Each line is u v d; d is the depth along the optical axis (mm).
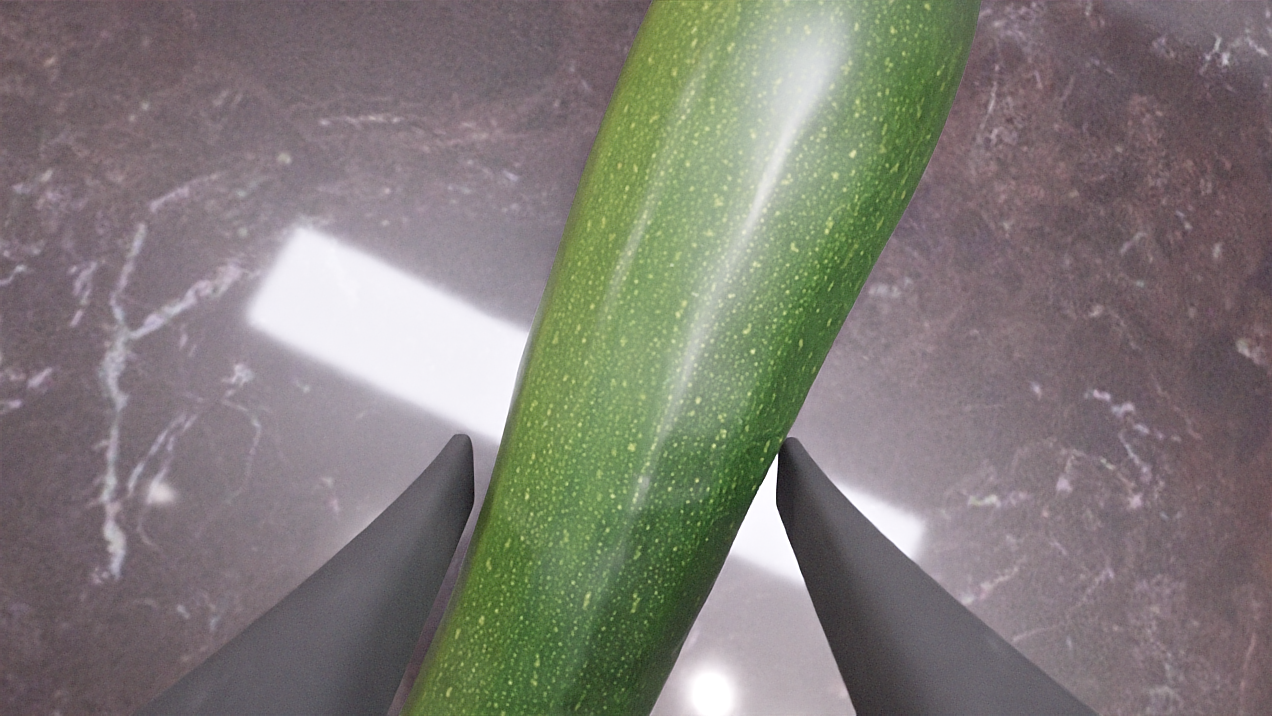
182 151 193
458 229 199
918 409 209
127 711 174
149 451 182
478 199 201
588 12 212
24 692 172
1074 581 208
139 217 189
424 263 197
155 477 182
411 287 196
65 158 189
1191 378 221
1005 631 204
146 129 193
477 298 198
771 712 193
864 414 207
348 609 87
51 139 189
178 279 189
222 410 186
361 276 194
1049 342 217
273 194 194
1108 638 207
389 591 95
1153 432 217
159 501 181
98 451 181
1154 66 234
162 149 192
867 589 95
